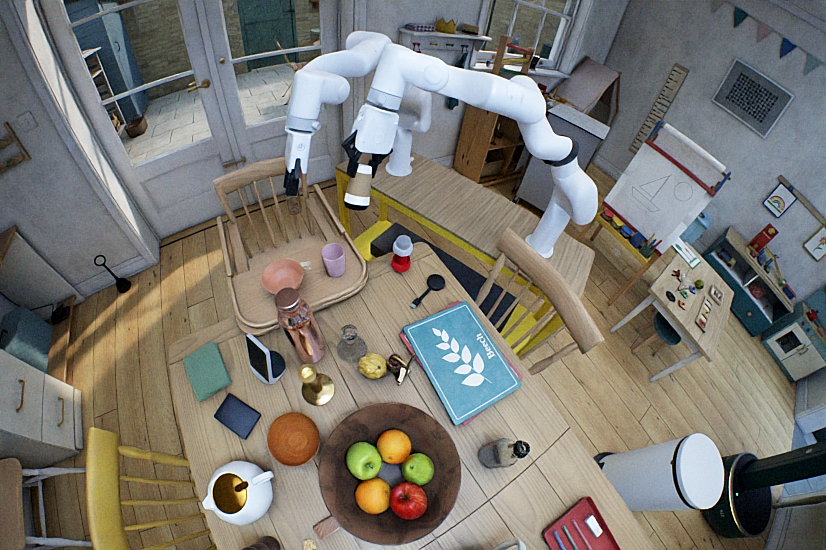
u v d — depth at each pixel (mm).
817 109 950
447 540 495
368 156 1377
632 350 1659
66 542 533
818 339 1250
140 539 767
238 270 843
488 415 678
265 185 2078
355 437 584
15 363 687
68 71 765
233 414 595
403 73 519
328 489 483
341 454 554
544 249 1056
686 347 1721
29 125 675
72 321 1316
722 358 1676
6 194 744
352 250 918
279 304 515
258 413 609
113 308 1439
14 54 450
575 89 2423
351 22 1336
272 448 543
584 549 468
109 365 1224
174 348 675
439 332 782
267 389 657
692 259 1587
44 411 769
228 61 1294
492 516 530
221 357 681
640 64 2250
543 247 1049
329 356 732
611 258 2204
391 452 537
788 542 627
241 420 591
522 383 735
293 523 484
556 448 631
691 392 1491
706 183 1156
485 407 668
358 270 873
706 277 1499
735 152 1787
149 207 1605
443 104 2116
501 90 552
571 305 754
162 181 1563
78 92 869
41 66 574
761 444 1209
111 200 1217
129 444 1015
